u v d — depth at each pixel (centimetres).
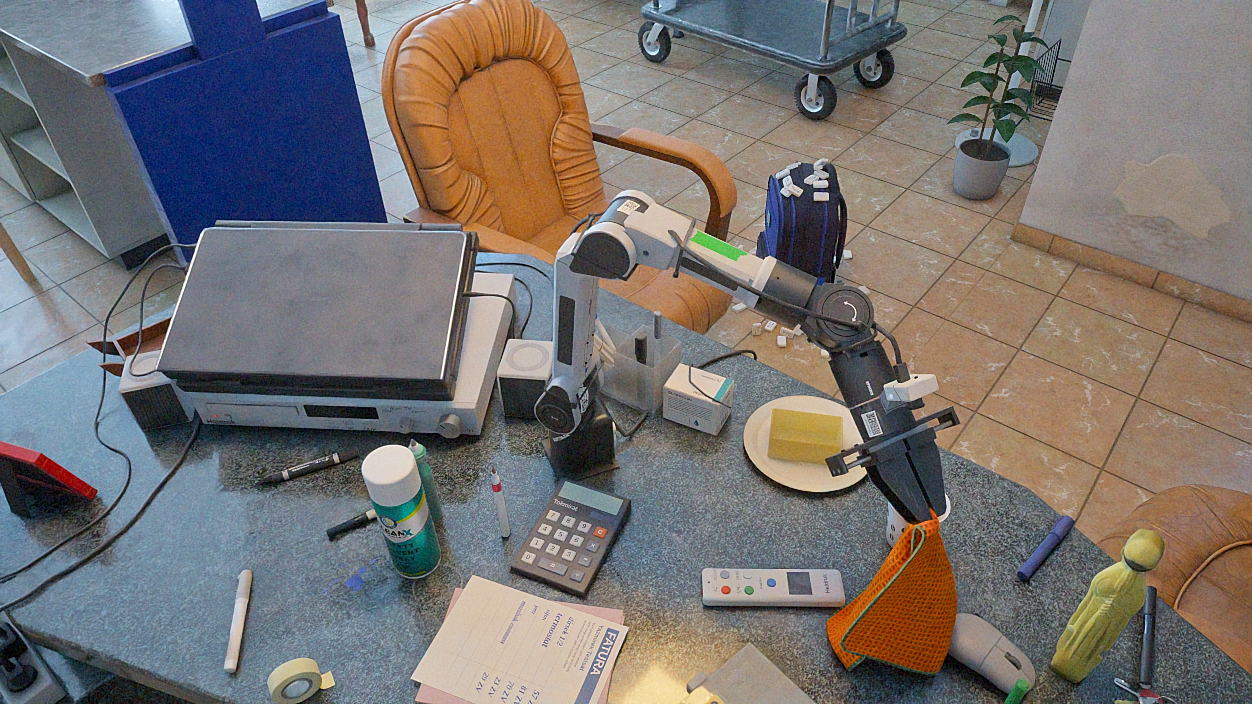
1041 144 342.1
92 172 263.7
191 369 115.7
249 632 99.5
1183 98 233.3
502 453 120.7
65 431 126.1
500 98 200.2
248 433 124.9
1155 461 211.0
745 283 86.1
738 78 398.9
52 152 280.3
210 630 99.8
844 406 126.3
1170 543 136.9
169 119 197.0
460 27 185.3
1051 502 202.1
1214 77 225.7
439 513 111.3
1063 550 105.5
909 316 258.2
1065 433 219.3
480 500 114.2
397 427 120.0
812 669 94.4
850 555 105.9
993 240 289.1
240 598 101.5
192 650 97.8
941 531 108.3
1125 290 265.8
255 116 213.8
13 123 290.6
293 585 104.5
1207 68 225.7
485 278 142.4
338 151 237.8
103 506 114.8
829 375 238.7
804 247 240.3
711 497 113.7
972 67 403.8
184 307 120.4
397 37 184.9
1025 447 215.9
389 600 102.6
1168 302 260.5
